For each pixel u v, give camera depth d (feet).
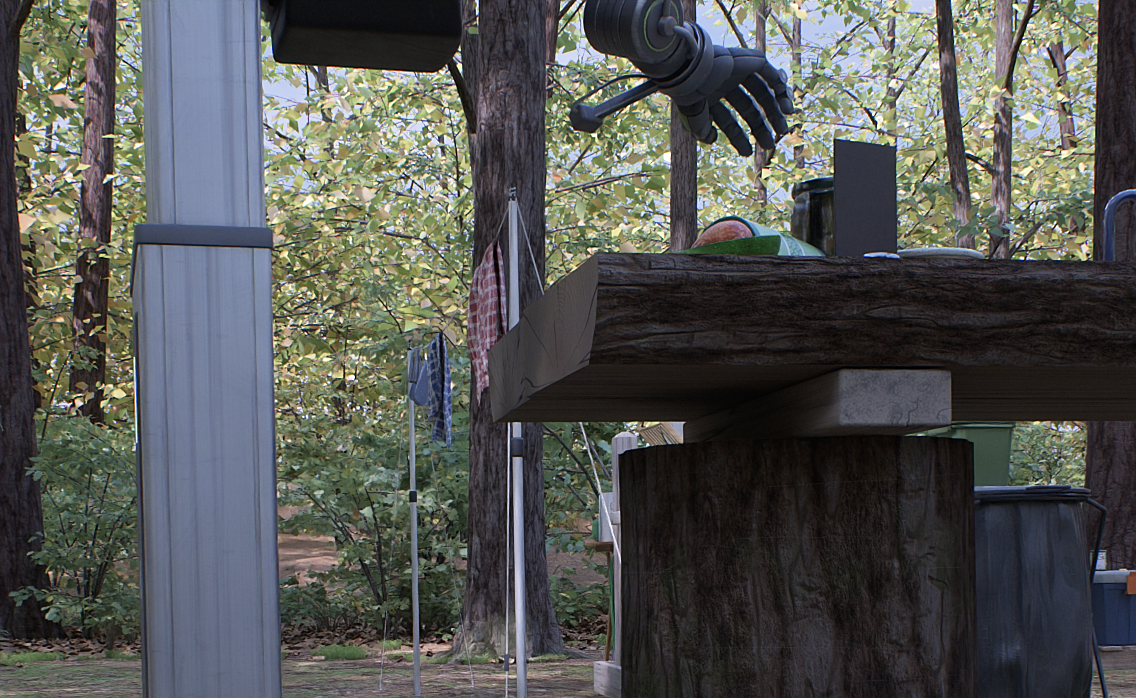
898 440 4.363
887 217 5.145
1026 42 133.649
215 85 4.291
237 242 4.271
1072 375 4.362
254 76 4.317
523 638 13.672
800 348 3.986
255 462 4.314
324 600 47.709
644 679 4.668
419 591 40.786
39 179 111.717
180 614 4.272
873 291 3.936
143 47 4.793
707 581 4.447
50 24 72.636
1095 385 4.629
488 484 30.797
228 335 4.280
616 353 3.916
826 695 4.394
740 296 3.885
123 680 27.758
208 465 4.278
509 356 5.082
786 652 4.392
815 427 4.240
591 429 55.335
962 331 4.018
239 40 4.303
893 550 4.369
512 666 29.604
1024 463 36.309
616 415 5.298
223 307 4.274
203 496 4.277
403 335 59.270
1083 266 4.029
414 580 22.904
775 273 3.882
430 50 4.765
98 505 41.673
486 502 30.866
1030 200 155.034
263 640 4.332
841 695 4.381
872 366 4.083
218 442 4.283
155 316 4.229
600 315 3.844
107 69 105.394
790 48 151.368
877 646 4.386
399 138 127.084
